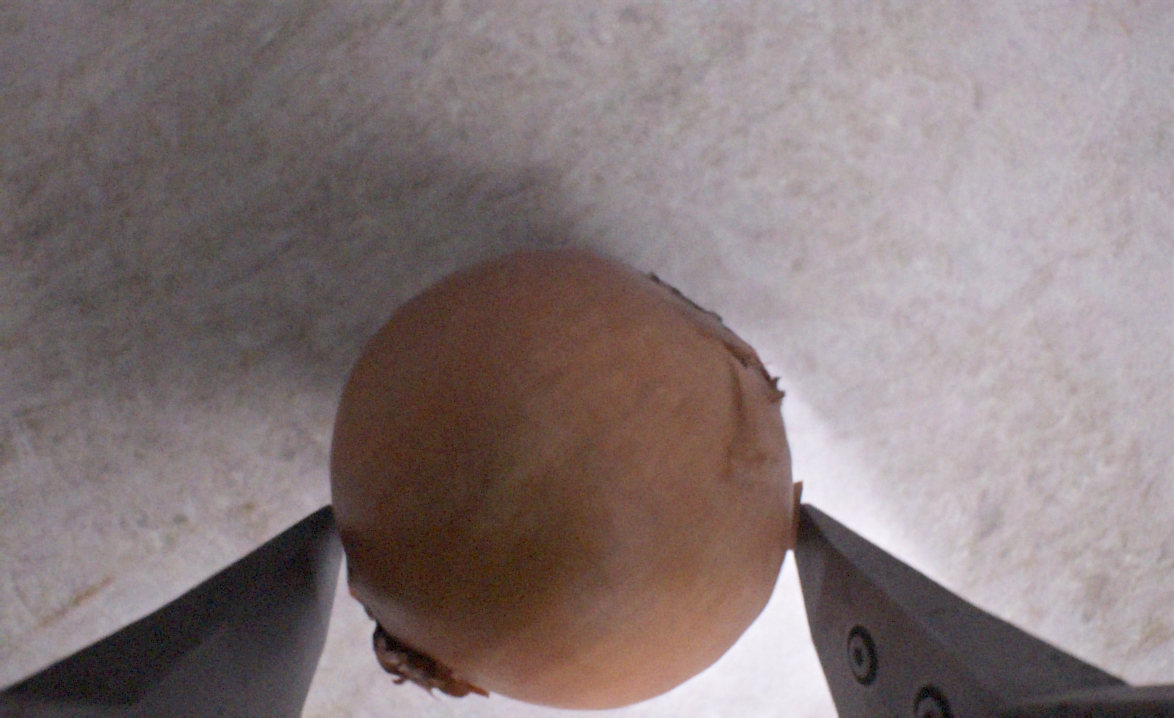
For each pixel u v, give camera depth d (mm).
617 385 94
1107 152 163
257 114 154
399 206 158
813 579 116
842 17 157
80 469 161
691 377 99
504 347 96
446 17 154
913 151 161
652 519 91
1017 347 168
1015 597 175
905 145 161
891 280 164
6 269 155
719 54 157
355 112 155
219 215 156
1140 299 168
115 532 163
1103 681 71
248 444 162
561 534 89
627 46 156
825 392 167
